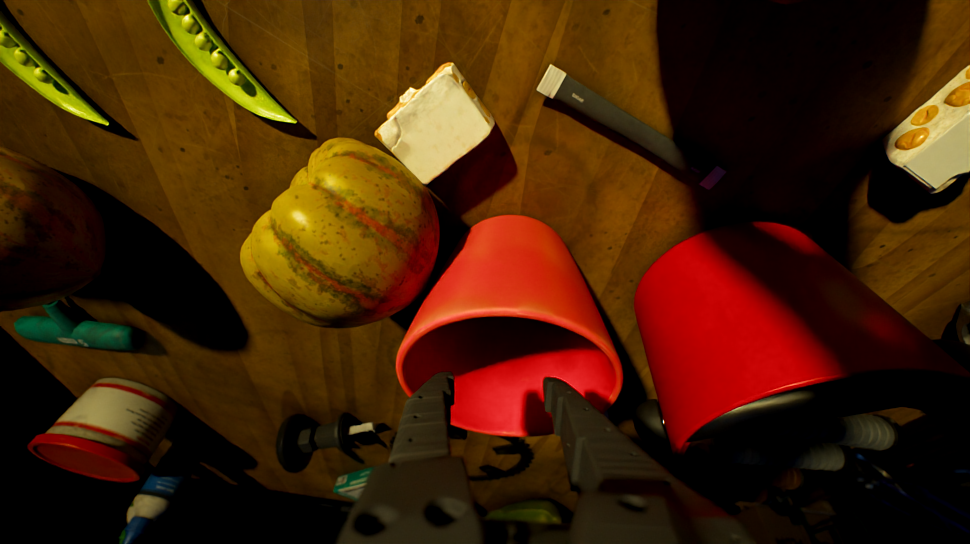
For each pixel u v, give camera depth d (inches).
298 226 5.19
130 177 8.46
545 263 6.65
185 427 18.06
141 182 8.54
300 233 5.20
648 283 8.79
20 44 6.39
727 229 7.88
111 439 13.70
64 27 6.40
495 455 17.94
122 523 76.73
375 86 6.84
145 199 8.86
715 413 5.82
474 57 6.42
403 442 3.38
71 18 6.30
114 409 14.19
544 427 7.96
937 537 127.62
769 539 97.95
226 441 18.92
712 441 15.09
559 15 5.94
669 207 8.20
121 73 6.90
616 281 9.79
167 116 7.43
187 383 14.99
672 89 6.58
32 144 8.01
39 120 7.61
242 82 6.67
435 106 6.27
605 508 2.13
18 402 93.57
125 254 10.18
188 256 10.09
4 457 83.45
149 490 16.89
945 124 6.03
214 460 20.99
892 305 9.78
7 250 6.75
